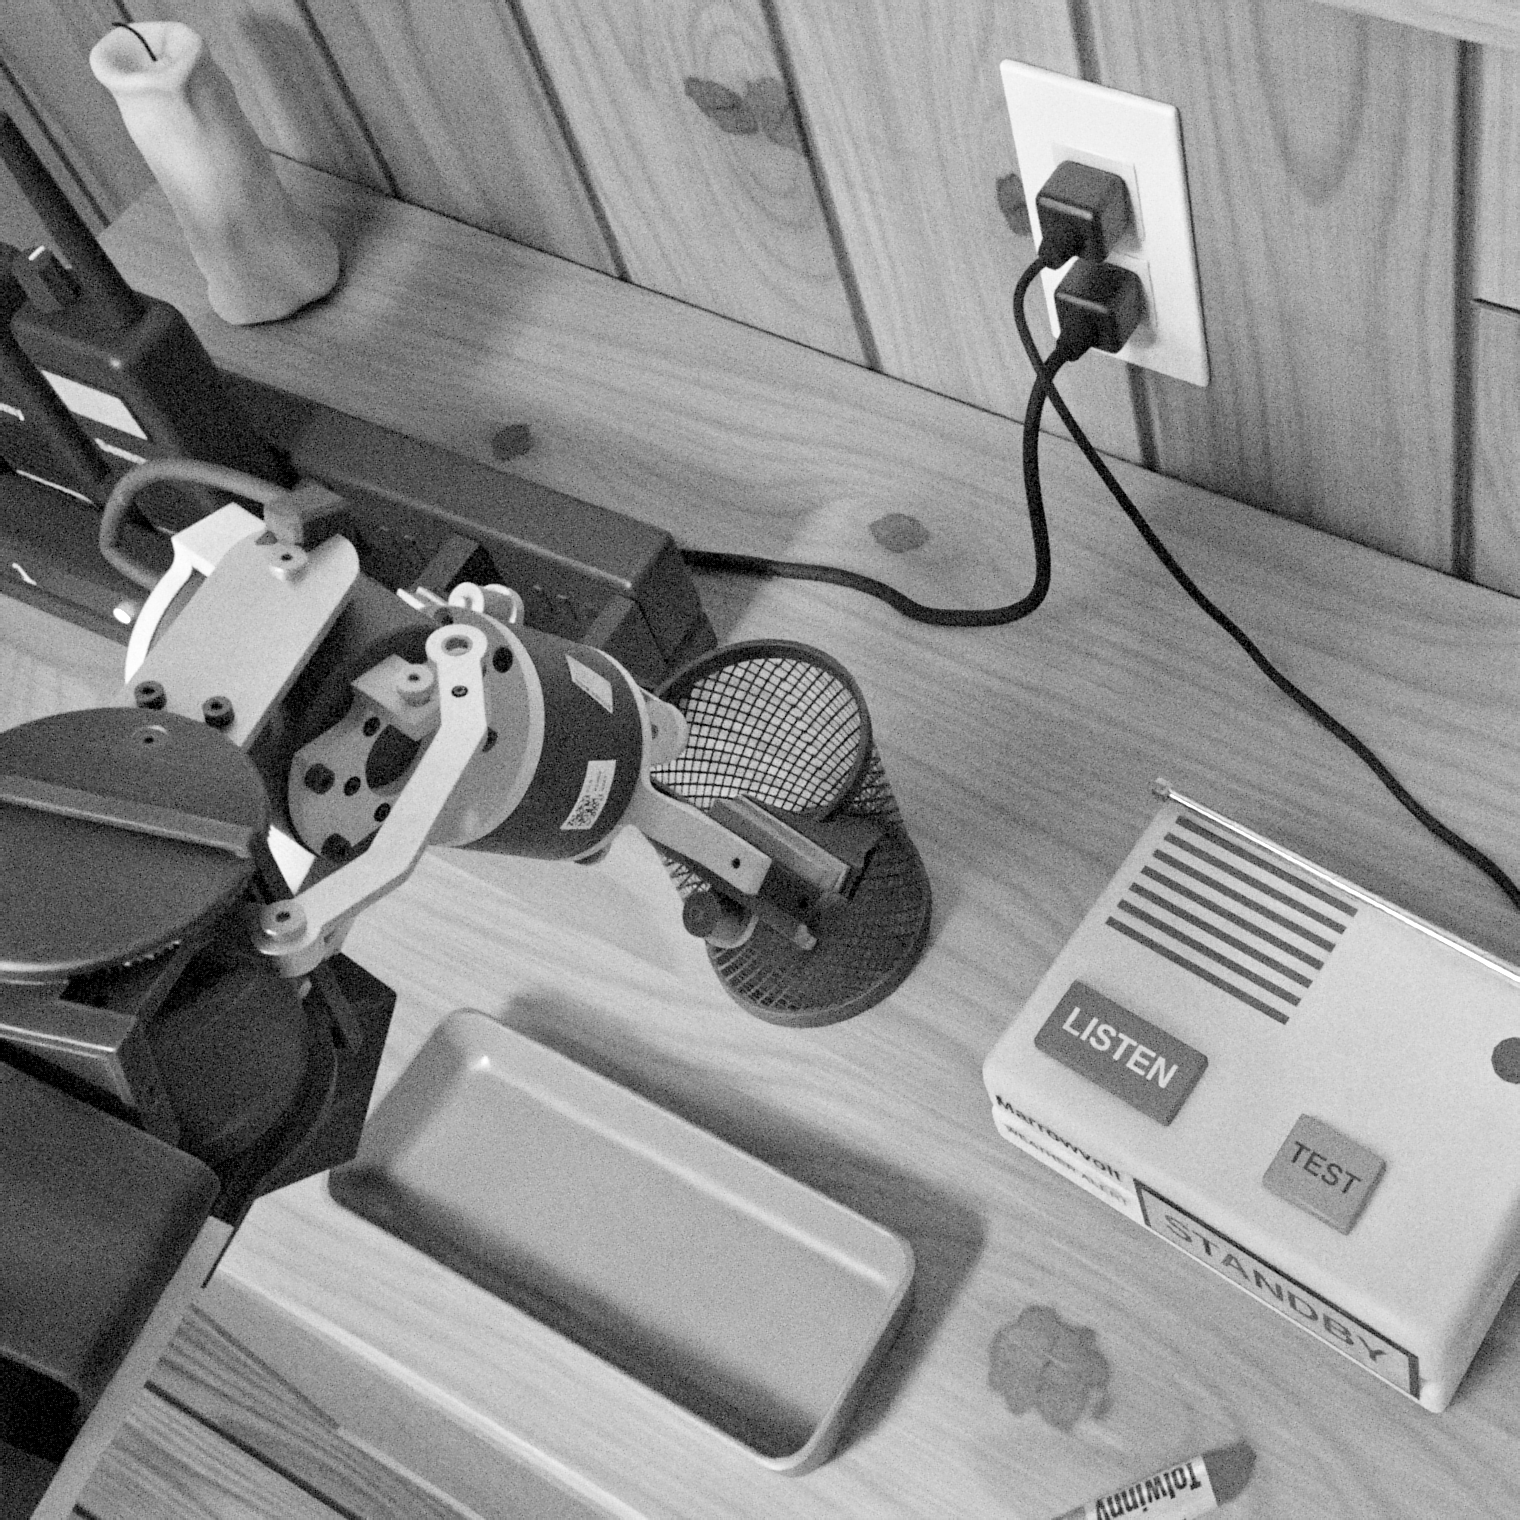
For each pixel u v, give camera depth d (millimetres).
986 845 737
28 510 820
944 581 807
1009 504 824
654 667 766
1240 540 798
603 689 540
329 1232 688
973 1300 645
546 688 514
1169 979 643
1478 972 630
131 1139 373
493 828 513
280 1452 1479
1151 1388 622
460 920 749
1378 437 746
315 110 964
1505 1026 619
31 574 826
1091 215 697
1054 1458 615
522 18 830
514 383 899
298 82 954
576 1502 936
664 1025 714
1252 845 661
